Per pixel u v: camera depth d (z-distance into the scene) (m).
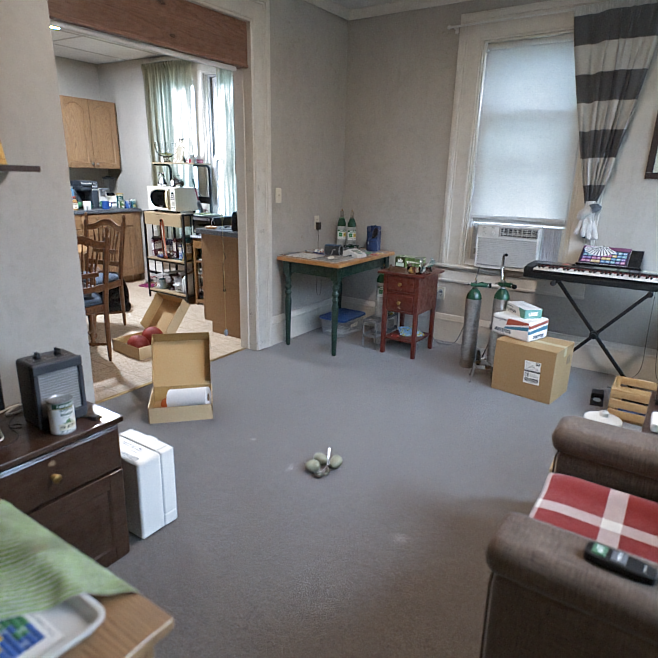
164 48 3.203
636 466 1.593
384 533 2.164
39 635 0.785
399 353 4.325
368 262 4.419
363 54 4.547
